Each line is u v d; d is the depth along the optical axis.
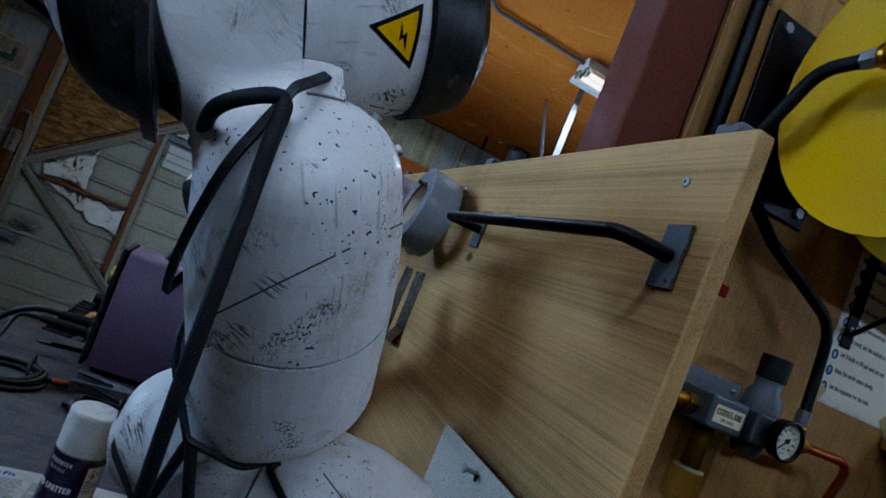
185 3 0.253
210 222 0.261
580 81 2.952
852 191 0.646
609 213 0.548
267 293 0.266
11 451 0.966
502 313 0.661
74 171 4.430
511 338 0.622
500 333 0.647
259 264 0.260
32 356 1.267
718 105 0.776
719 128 0.485
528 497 0.496
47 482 0.734
